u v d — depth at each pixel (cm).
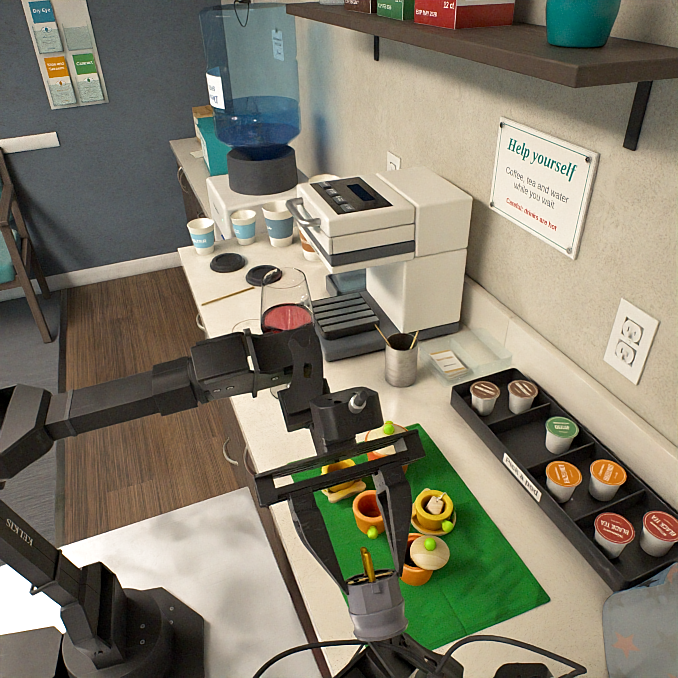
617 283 83.2
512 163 98.4
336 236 99.2
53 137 284.6
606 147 79.1
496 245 110.0
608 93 76.5
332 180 112.6
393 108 136.4
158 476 208.7
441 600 71.9
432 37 78.1
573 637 67.4
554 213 91.4
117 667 66.7
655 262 75.9
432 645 67.2
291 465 46.9
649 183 73.9
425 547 71.5
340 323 116.2
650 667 63.8
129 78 284.6
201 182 246.2
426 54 117.0
